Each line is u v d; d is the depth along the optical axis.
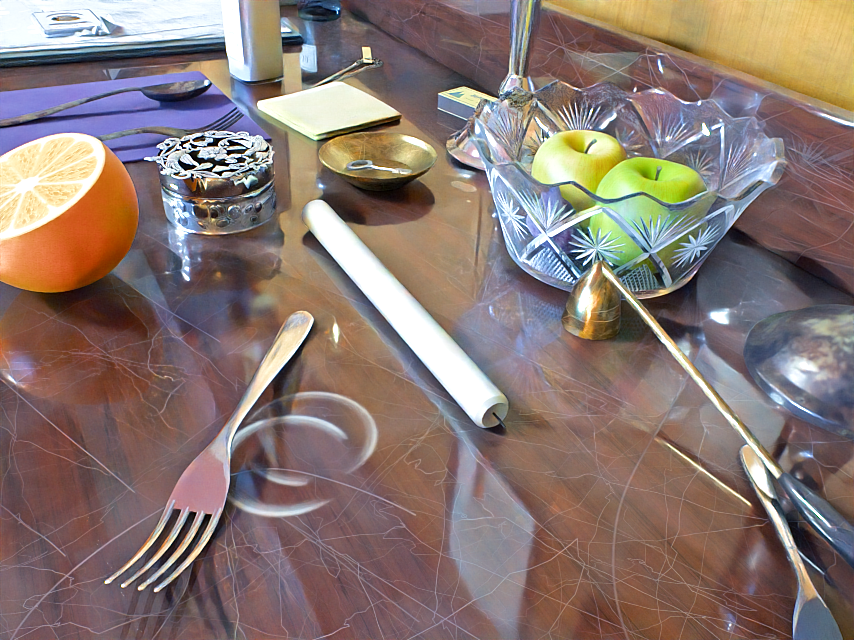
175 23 0.945
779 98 0.527
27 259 0.428
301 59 0.901
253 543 0.330
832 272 0.522
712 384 0.433
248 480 0.360
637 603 0.314
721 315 0.492
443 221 0.582
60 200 0.432
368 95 0.779
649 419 0.407
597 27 0.666
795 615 0.305
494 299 0.496
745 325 0.483
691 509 0.357
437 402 0.411
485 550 0.332
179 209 0.542
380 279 0.472
